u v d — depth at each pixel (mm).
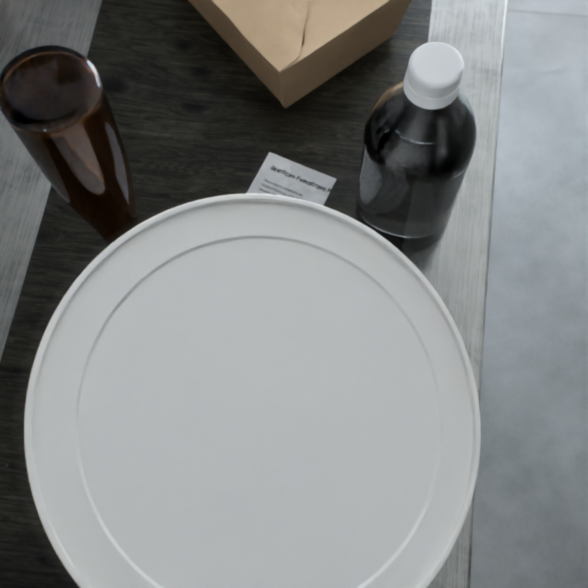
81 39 649
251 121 619
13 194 598
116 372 264
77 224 587
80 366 259
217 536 266
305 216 296
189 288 277
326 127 616
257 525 271
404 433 295
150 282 273
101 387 261
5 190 599
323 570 276
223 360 277
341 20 574
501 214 1616
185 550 262
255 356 281
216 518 267
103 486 256
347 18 574
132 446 262
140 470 261
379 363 297
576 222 1607
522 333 1522
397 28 649
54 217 590
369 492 287
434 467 297
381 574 282
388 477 290
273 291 287
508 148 1672
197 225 281
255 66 614
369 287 301
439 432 300
